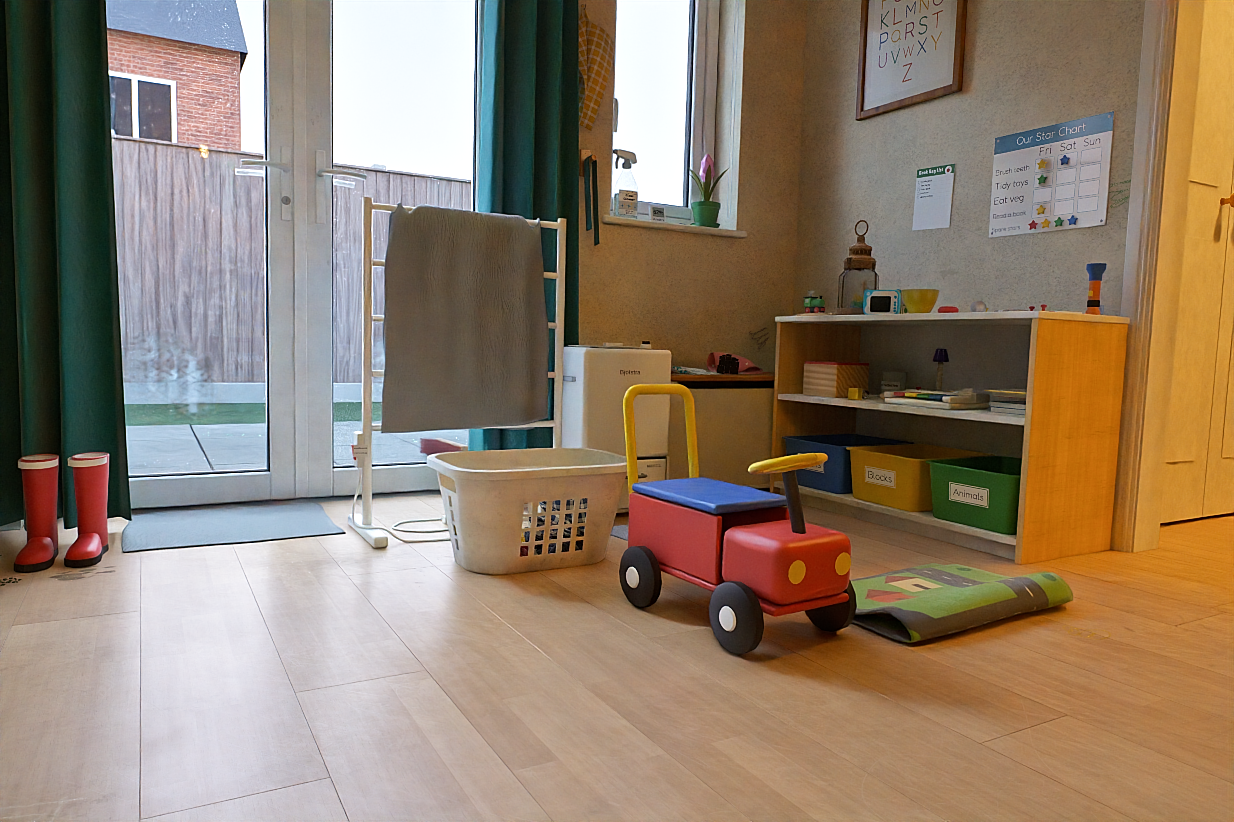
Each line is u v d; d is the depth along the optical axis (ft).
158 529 7.066
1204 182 8.198
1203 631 5.199
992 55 8.353
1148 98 7.017
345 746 3.437
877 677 4.321
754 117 10.393
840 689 4.155
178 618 4.915
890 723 3.791
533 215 8.746
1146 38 7.022
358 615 5.057
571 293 8.866
